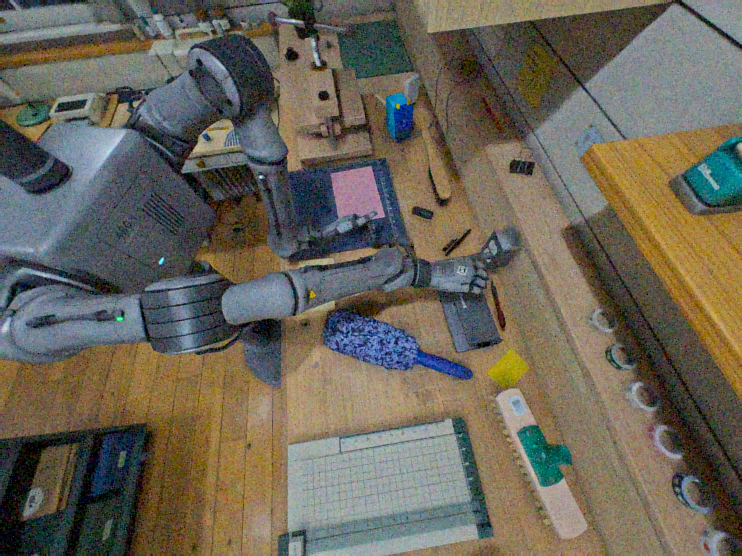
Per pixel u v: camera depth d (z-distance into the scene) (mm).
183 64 1099
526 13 329
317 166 926
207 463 1329
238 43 367
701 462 392
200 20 1287
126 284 469
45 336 326
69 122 1301
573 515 482
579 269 527
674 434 398
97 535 1072
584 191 529
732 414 355
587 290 509
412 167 910
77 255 394
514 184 623
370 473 541
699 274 230
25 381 1521
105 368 1538
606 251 502
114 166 428
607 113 458
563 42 522
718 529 361
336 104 751
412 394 615
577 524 476
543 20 562
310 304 402
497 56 737
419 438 564
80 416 1436
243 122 418
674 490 377
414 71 1142
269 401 1438
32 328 325
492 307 695
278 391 1458
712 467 388
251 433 1378
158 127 495
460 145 840
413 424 577
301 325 680
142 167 470
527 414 550
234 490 1279
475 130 710
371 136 981
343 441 566
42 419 1435
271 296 354
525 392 609
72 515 978
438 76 869
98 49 1259
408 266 547
